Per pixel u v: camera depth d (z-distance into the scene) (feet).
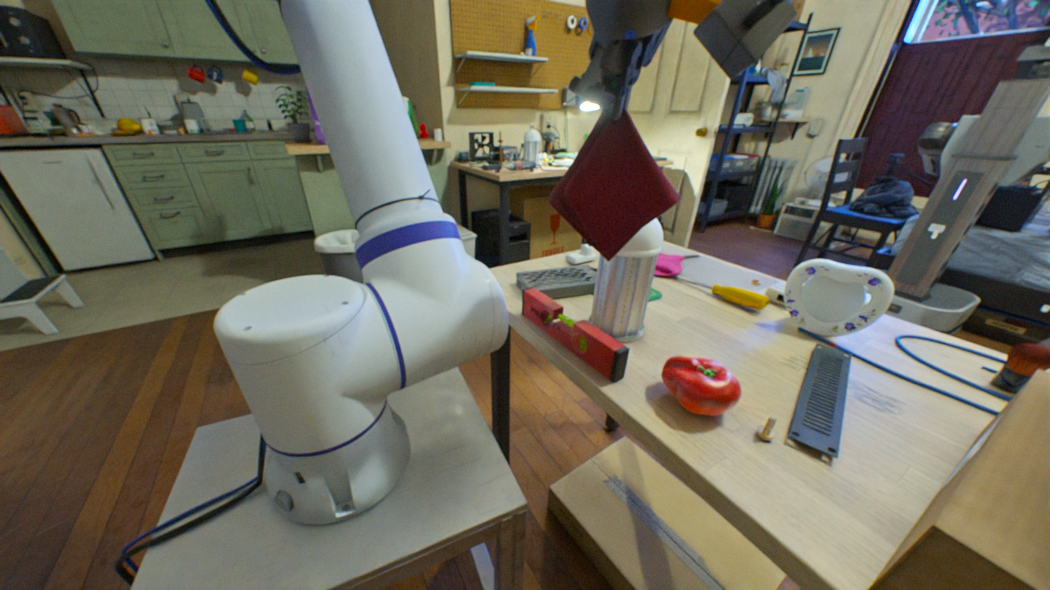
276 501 1.501
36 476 3.902
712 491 1.192
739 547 2.982
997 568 0.689
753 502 1.130
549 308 1.904
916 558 0.793
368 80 1.637
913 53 9.837
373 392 1.471
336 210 7.039
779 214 12.453
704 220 11.685
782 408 1.491
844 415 1.458
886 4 9.591
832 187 8.308
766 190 12.482
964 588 0.737
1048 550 0.708
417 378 1.592
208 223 9.618
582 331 1.715
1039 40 8.202
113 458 4.108
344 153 1.628
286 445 1.393
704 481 1.211
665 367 1.531
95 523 3.460
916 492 1.162
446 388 2.301
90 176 8.145
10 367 5.554
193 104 9.261
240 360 1.207
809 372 1.647
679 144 8.197
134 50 8.333
